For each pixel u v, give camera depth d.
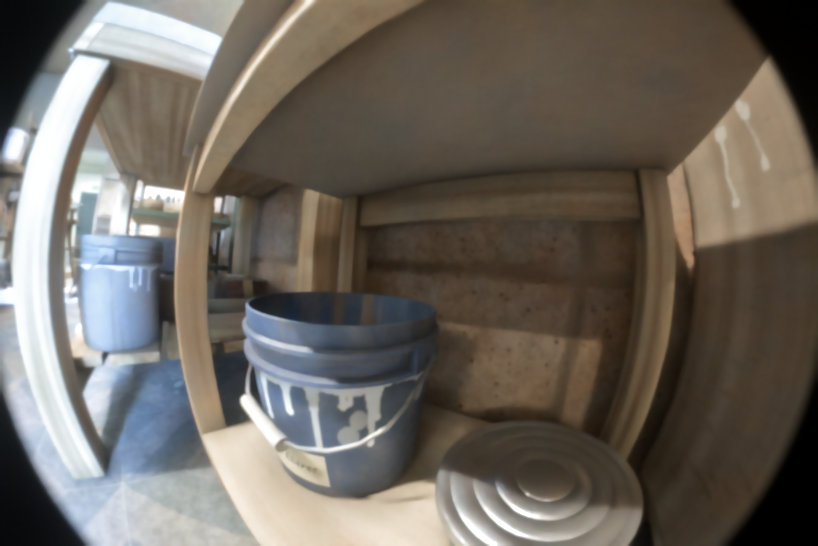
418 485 0.179
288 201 0.739
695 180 0.129
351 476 0.151
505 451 0.140
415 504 0.153
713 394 0.077
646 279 0.169
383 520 0.131
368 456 0.156
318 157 0.259
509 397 0.321
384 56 0.108
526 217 0.265
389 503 0.153
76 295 0.129
